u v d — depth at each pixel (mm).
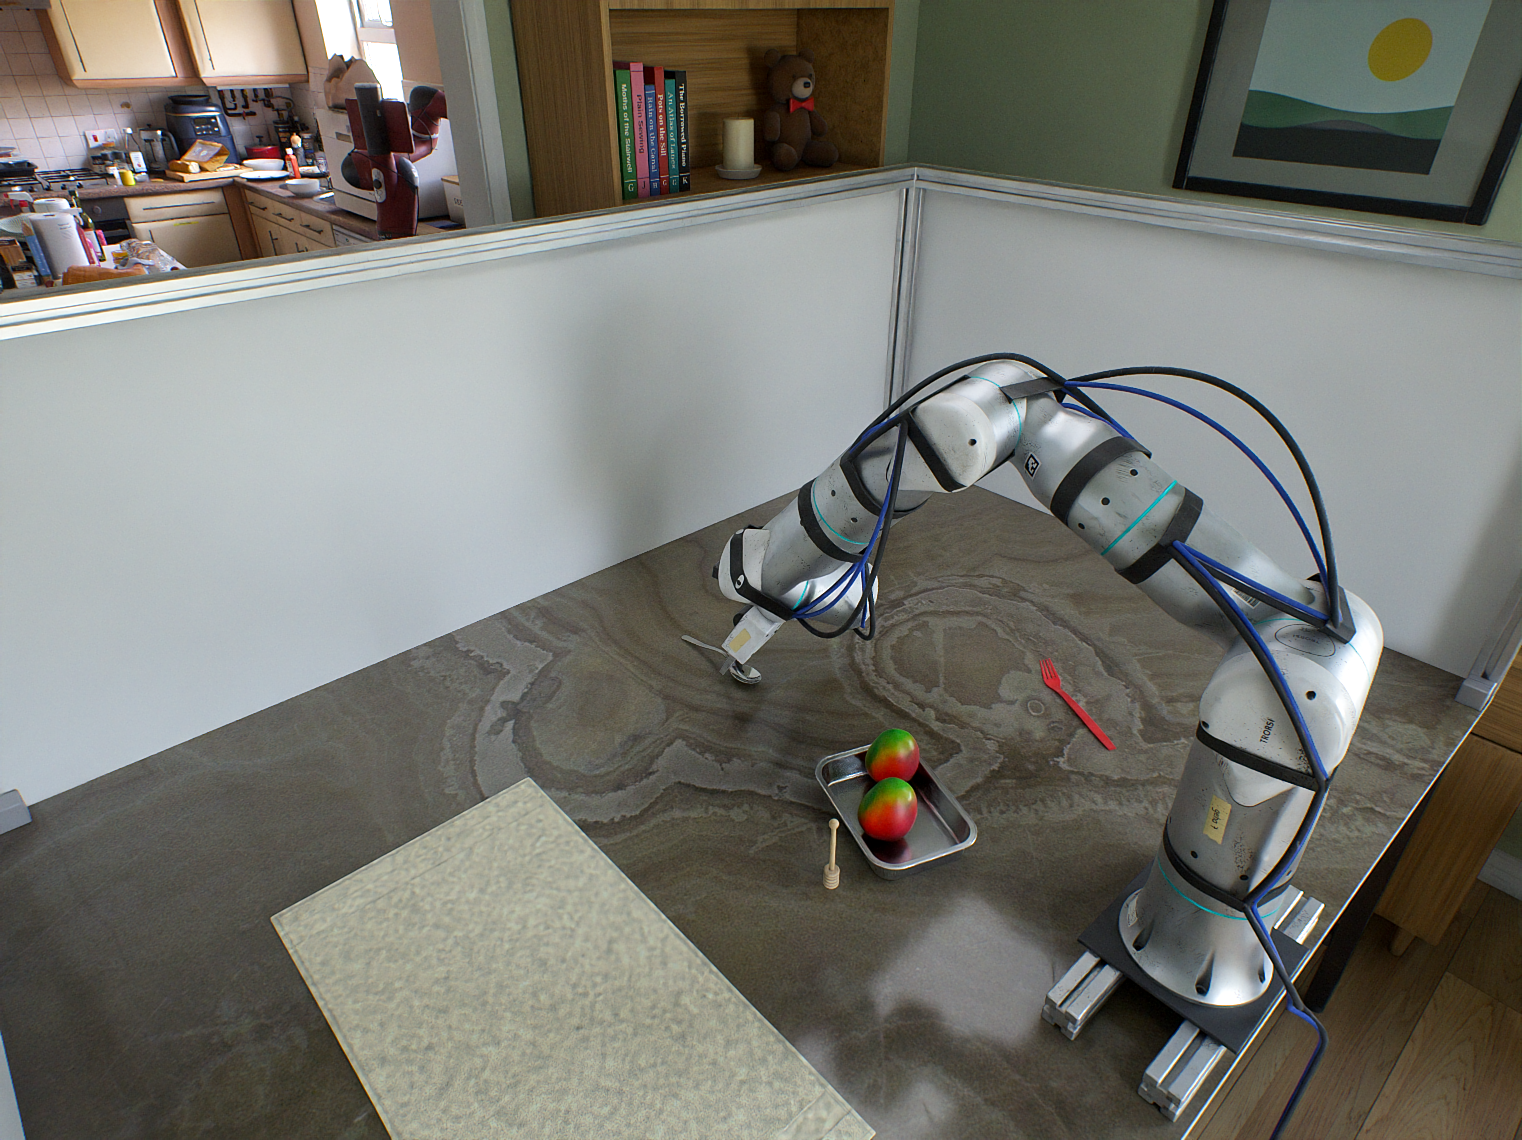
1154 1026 1038
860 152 2266
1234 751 859
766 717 1480
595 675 1572
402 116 3226
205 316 1229
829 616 1293
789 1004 1057
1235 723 850
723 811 1308
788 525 1159
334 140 4393
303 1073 992
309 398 1357
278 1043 1020
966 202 1952
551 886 1193
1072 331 1875
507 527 1673
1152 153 2240
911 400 2251
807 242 1895
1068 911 1167
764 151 2356
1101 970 1051
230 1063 1002
